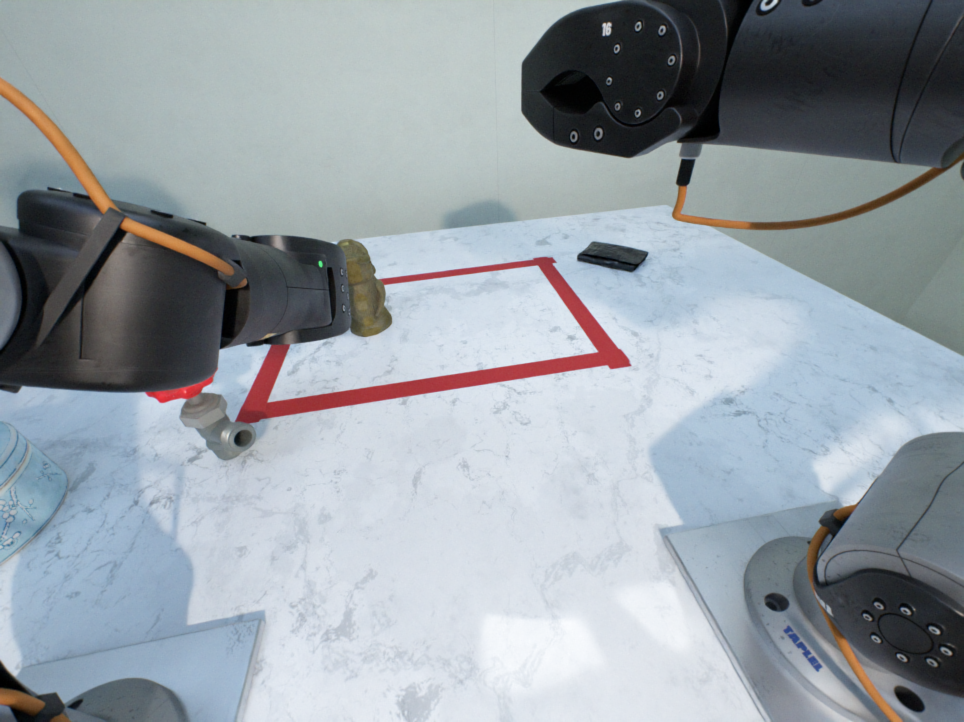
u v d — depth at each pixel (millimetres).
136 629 275
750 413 405
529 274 693
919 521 166
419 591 285
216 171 893
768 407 411
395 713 232
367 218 1012
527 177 1021
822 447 367
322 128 880
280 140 879
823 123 146
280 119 856
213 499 357
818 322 529
